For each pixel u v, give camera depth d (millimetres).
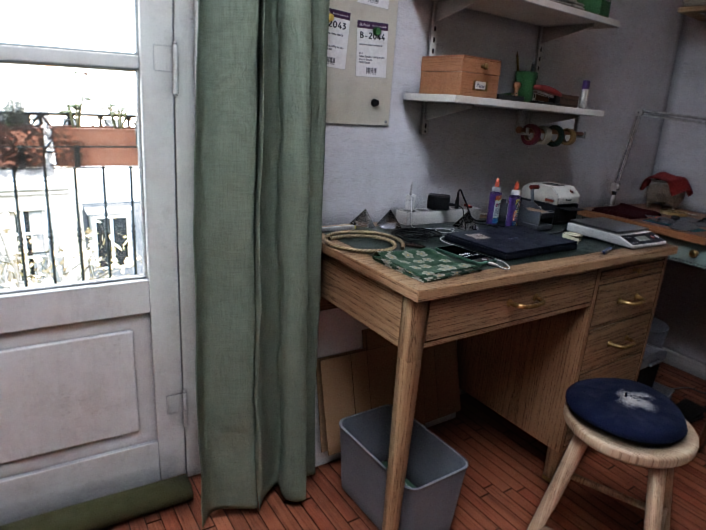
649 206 2381
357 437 1566
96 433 1365
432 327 1116
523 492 1582
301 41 1085
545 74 1897
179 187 1301
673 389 2172
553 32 1778
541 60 1850
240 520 1403
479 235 1443
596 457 1769
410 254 1248
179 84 1233
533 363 1634
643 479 1666
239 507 1394
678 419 1113
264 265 1261
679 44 2321
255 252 1201
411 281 1091
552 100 1642
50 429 1296
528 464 1715
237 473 1358
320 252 1333
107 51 1147
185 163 1293
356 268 1216
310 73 1120
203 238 1170
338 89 1455
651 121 2367
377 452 1628
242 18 1031
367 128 1548
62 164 1166
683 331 2445
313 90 1194
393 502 1219
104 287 1272
